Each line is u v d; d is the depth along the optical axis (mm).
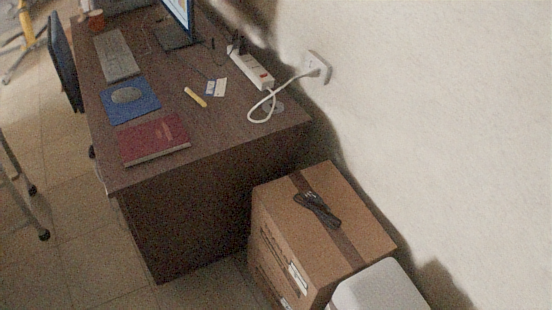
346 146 1249
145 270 1606
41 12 3353
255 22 1478
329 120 1282
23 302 1394
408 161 1000
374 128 1082
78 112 2243
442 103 813
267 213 1155
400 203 1096
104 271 1574
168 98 1256
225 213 1396
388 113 1002
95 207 1791
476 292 898
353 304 888
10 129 2106
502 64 618
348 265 1051
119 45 1447
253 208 1274
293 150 1332
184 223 1302
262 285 1542
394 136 1016
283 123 1213
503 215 748
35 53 2743
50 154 1991
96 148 1084
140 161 1062
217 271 1644
